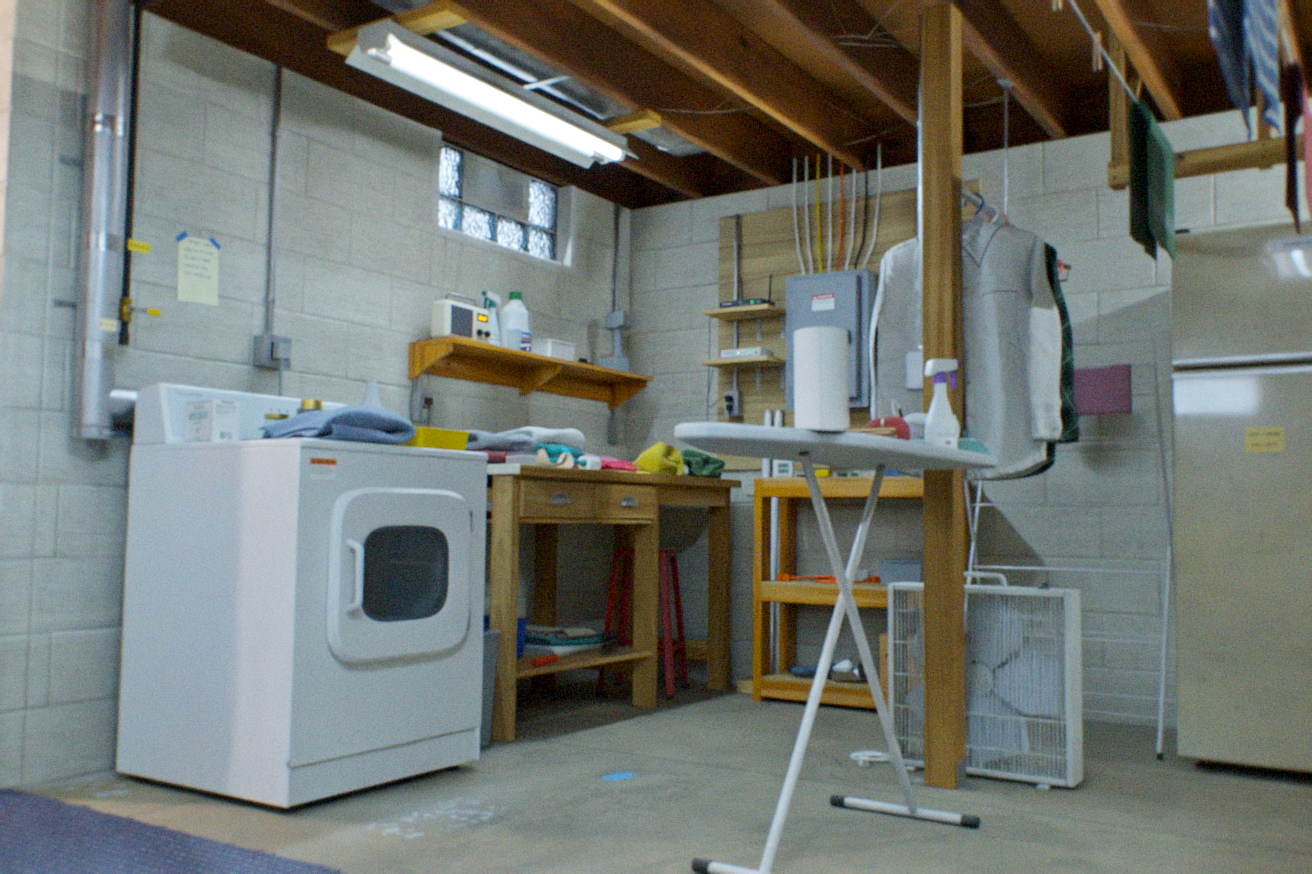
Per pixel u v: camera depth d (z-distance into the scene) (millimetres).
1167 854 2566
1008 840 2660
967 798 3058
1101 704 4260
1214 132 4178
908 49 4218
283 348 3707
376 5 3676
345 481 2948
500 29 3555
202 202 3576
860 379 4733
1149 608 4192
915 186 4785
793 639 4902
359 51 3475
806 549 4950
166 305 3462
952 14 3310
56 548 3166
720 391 5207
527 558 4841
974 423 3373
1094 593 4298
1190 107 4339
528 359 4581
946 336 3248
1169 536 3839
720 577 4986
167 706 3048
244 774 2864
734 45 3963
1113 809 2963
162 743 3049
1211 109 4299
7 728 3040
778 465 4757
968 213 4634
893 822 2804
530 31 3678
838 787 3164
